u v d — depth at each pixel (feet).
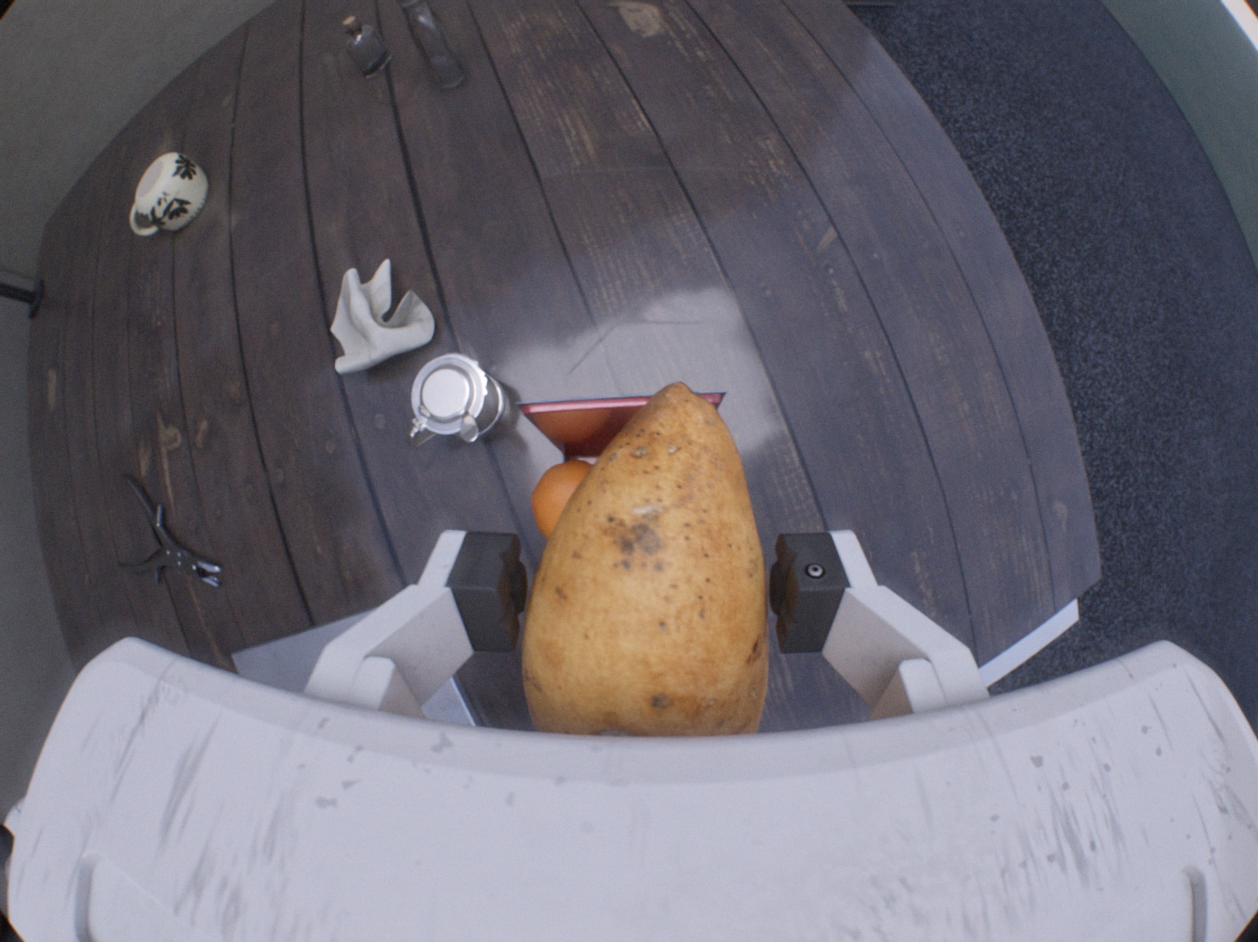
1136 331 3.757
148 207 1.205
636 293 1.406
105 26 0.979
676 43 1.419
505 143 1.425
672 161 1.411
